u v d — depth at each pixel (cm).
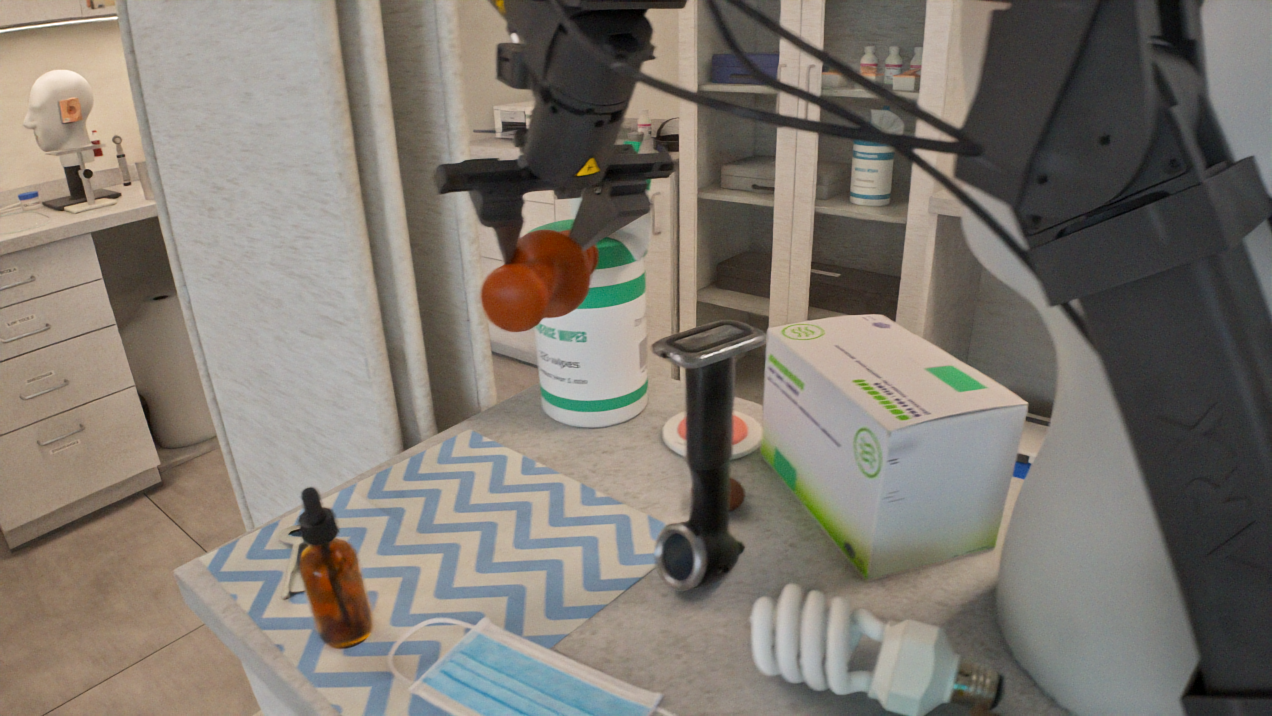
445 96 77.9
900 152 29.4
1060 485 40.5
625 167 53.0
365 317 76.5
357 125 76.0
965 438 50.2
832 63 27.1
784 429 64.2
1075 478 39.2
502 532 60.3
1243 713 22.8
